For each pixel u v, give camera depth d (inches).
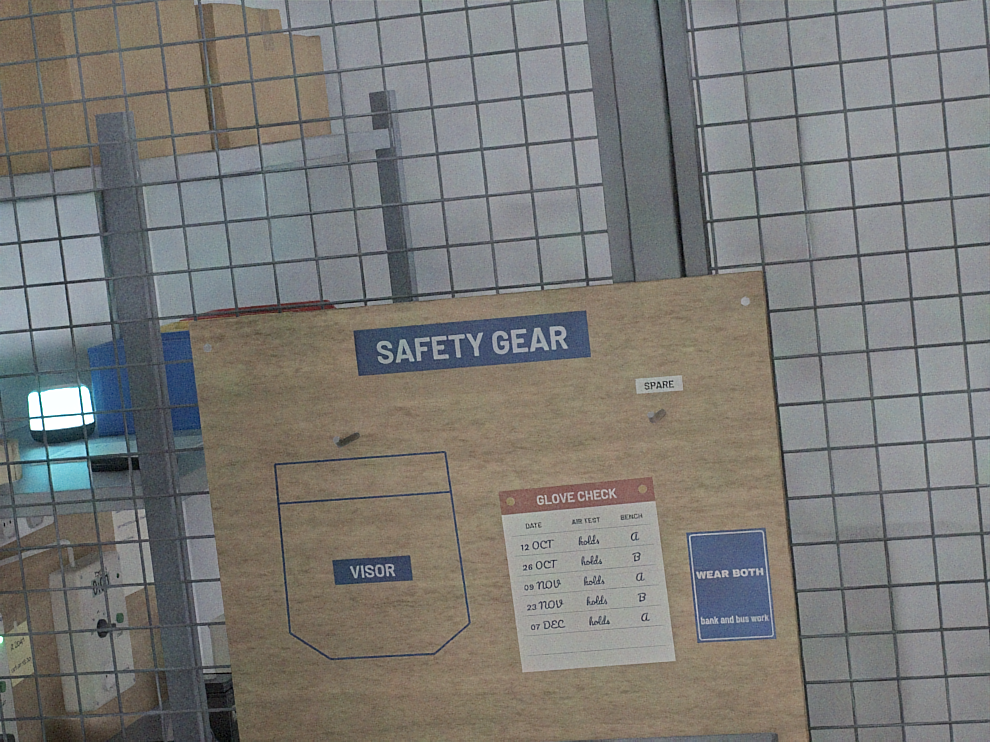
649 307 102.73
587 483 104.36
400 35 162.82
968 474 157.47
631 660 104.84
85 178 114.67
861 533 159.66
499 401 104.86
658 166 101.94
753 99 157.69
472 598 106.32
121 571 148.87
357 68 105.42
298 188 165.95
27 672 140.00
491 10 161.10
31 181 115.35
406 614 107.16
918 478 158.29
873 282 157.35
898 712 160.61
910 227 156.32
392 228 155.86
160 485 115.69
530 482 105.00
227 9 135.25
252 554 108.55
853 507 159.57
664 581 104.06
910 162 155.79
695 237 102.45
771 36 156.88
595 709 105.62
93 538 150.12
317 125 152.12
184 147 127.84
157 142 124.68
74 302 155.98
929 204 155.84
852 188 101.11
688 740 104.54
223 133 133.72
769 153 157.89
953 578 158.58
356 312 105.90
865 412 158.57
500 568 105.83
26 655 140.07
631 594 104.50
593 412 103.92
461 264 163.86
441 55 162.32
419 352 105.43
